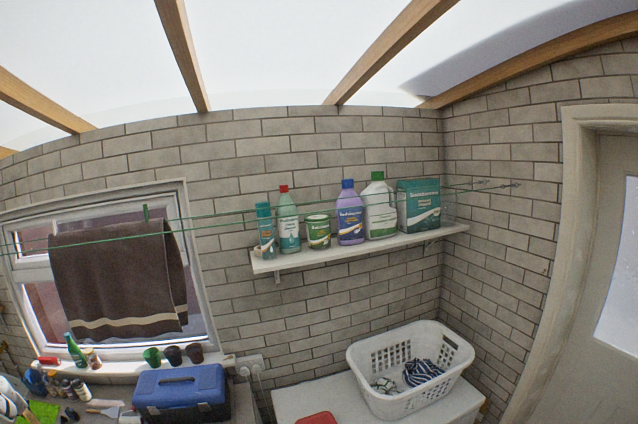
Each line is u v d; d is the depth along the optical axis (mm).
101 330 636
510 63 774
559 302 731
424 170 1291
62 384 727
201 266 1031
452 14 555
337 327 1281
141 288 670
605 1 248
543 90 710
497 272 1057
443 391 920
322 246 1023
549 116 716
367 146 1173
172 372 918
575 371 756
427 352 1187
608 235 677
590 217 714
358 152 1164
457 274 1324
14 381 619
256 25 572
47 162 742
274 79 915
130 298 667
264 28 592
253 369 1115
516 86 821
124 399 868
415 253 1355
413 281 1384
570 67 571
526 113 810
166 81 752
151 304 689
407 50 773
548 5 408
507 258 998
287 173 1083
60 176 776
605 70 438
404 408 851
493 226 1065
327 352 1290
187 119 925
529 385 816
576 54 527
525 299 903
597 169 689
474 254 1194
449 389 939
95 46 443
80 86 581
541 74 697
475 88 976
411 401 845
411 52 786
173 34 445
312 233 1014
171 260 734
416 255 1360
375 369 1206
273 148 1049
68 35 349
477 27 604
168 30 426
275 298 1153
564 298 725
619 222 623
